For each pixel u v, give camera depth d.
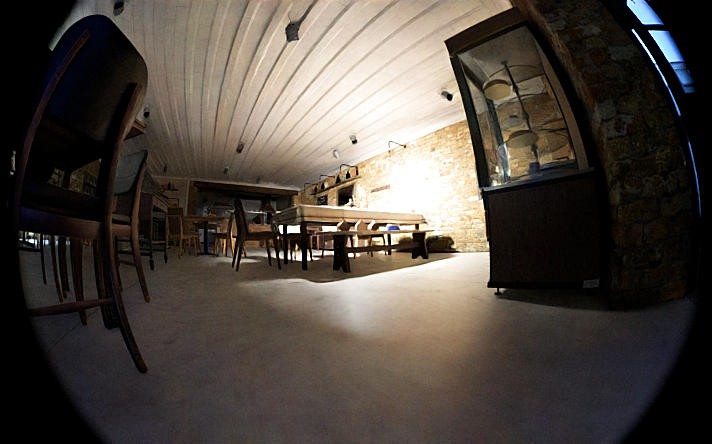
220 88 2.667
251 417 0.257
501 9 1.340
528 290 0.970
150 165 4.988
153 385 0.219
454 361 0.483
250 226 8.178
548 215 0.813
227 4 1.259
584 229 0.652
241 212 2.243
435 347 0.588
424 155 4.540
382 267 2.589
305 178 8.353
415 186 4.719
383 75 2.839
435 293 1.255
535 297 0.832
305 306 1.089
